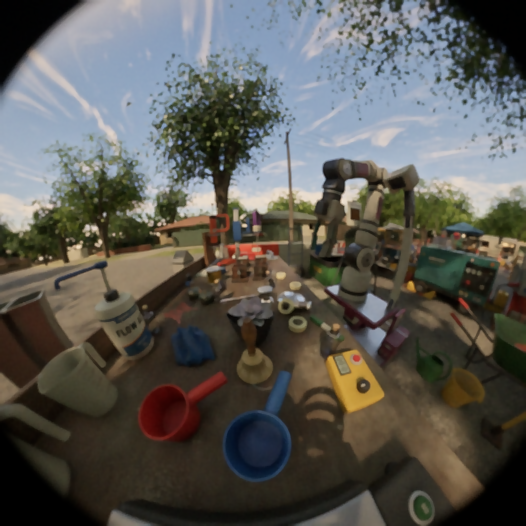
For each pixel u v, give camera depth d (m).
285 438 0.065
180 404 0.104
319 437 0.069
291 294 0.465
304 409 0.119
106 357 0.113
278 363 0.225
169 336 0.265
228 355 0.243
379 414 0.071
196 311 0.409
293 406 0.127
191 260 2.283
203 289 0.592
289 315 0.403
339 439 0.059
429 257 1.254
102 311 0.113
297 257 3.160
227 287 0.625
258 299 0.328
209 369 0.197
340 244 3.351
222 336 0.305
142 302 0.305
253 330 0.176
